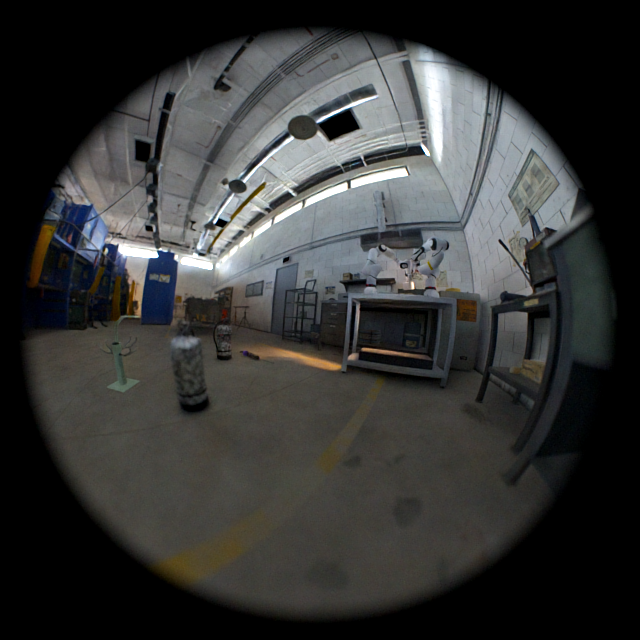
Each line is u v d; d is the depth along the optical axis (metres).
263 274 4.721
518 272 0.436
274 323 4.241
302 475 0.318
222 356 1.346
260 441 0.453
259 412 0.656
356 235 2.688
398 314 2.273
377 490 0.242
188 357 0.491
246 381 0.997
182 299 7.702
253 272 5.190
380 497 0.212
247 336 3.246
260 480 0.268
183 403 0.462
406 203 1.984
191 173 2.117
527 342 0.341
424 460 0.316
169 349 1.269
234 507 0.145
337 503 0.211
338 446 0.472
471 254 1.349
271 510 0.169
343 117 0.702
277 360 1.663
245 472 0.284
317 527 0.131
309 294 3.447
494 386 0.694
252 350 1.990
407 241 1.925
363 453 0.423
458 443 0.328
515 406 0.313
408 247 2.100
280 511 0.171
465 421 0.450
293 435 0.525
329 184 3.100
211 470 0.240
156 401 0.419
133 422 0.209
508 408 0.344
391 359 1.258
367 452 0.427
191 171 2.031
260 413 0.649
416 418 0.611
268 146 1.556
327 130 1.000
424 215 1.817
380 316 2.466
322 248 3.236
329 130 0.997
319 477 0.314
